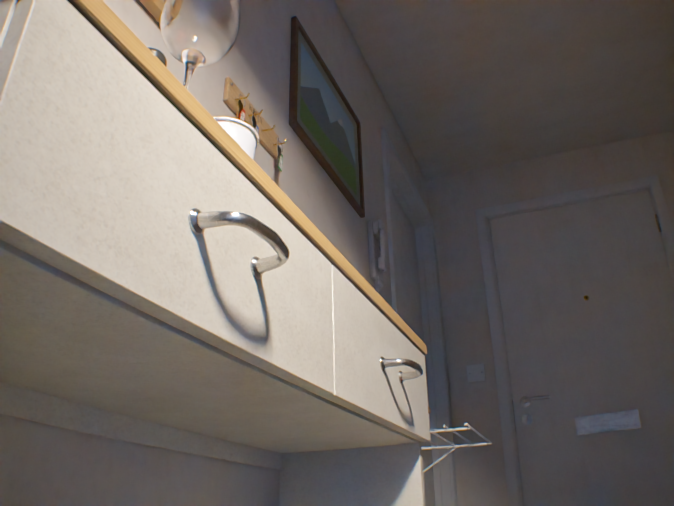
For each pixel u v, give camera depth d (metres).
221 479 0.974
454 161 3.238
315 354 0.632
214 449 0.932
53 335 0.439
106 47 0.380
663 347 2.606
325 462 1.107
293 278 0.612
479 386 2.871
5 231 0.289
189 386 0.598
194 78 1.117
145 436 0.783
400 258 2.813
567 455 2.598
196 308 0.435
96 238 0.346
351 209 1.936
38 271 0.329
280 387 0.608
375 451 1.080
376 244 2.068
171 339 0.451
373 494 1.051
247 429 0.862
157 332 0.434
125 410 0.720
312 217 1.590
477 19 2.295
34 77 0.314
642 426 2.518
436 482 2.705
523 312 2.927
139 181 0.395
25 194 0.298
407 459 1.053
